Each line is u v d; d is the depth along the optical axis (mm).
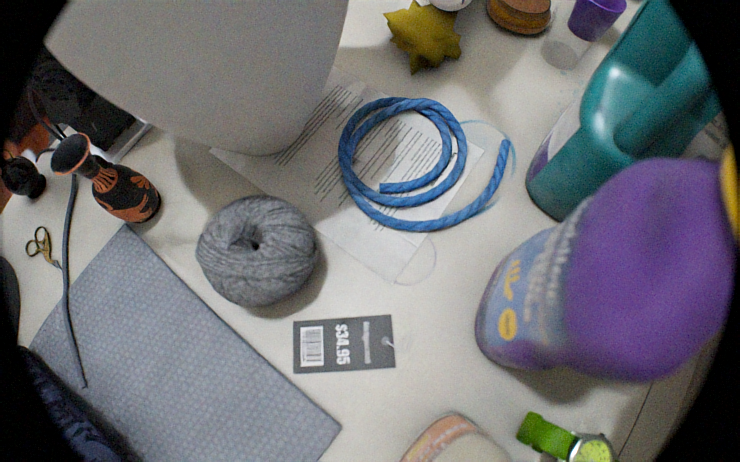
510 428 257
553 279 162
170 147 360
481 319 264
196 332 283
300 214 276
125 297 294
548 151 284
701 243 89
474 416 262
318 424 256
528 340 193
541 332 165
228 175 346
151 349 277
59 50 141
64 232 320
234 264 238
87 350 276
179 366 272
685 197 97
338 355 281
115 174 279
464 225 321
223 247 245
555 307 152
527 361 209
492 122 363
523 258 234
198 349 277
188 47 149
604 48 407
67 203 339
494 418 260
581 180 256
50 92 253
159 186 343
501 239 315
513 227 319
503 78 386
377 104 362
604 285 123
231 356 275
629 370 116
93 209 335
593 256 134
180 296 294
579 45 408
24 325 289
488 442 183
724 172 80
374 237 317
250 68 178
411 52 384
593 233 143
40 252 318
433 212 325
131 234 317
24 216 335
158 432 252
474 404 265
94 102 306
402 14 381
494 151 350
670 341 102
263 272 240
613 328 116
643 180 131
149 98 176
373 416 264
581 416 257
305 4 168
